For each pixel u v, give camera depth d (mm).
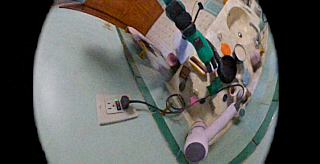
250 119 97
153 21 1794
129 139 142
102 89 165
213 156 191
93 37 251
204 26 1032
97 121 112
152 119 236
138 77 317
